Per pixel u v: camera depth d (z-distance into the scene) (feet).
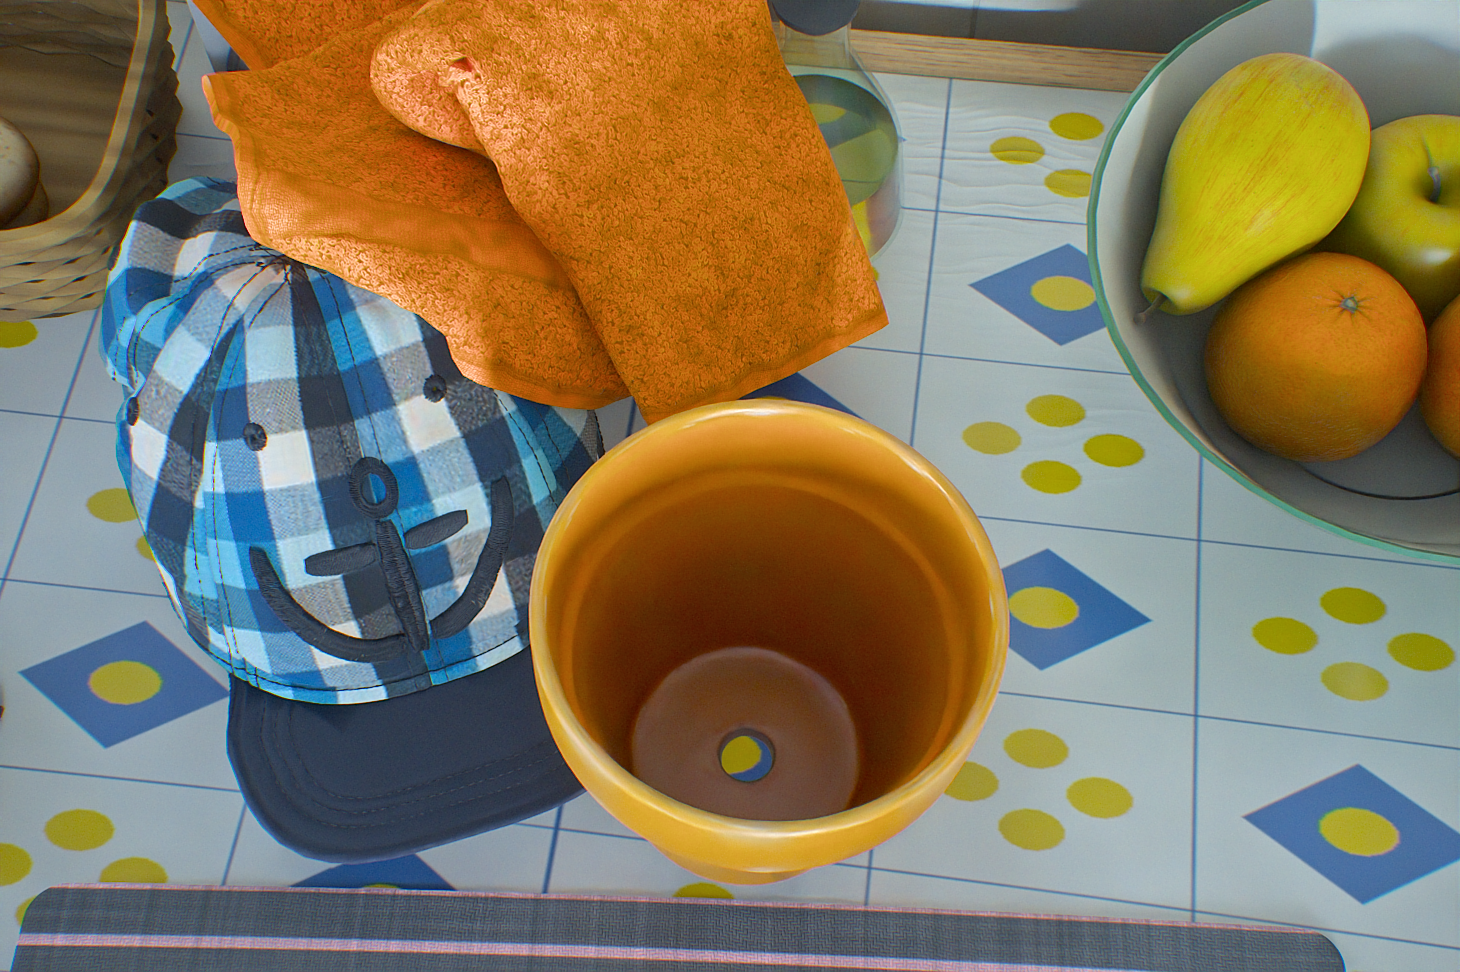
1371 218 2.402
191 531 2.229
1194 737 2.370
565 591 2.009
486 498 2.223
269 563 2.179
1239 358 2.346
